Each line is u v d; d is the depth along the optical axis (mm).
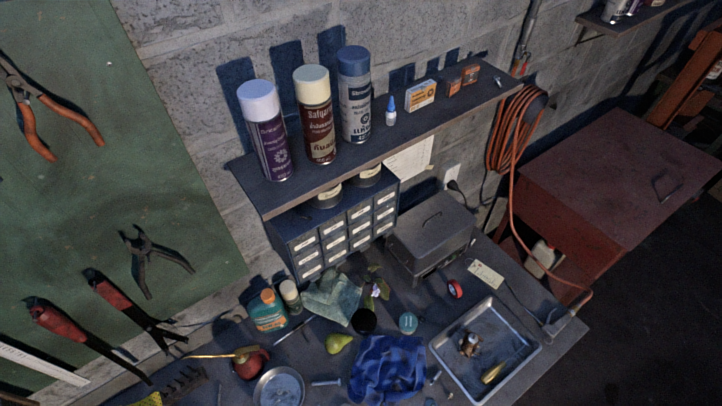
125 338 911
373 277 1337
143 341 1012
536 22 1145
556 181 1581
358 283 1323
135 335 925
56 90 505
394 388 1075
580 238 1530
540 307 1256
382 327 1219
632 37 1684
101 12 480
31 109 477
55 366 786
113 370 1016
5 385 783
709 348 1986
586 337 2032
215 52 633
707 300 2160
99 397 1049
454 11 907
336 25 740
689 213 2571
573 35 1339
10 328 701
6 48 449
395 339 1188
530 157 1904
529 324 1219
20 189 558
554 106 1331
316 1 683
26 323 715
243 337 1204
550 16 1170
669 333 2040
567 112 1802
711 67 1544
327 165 780
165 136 639
